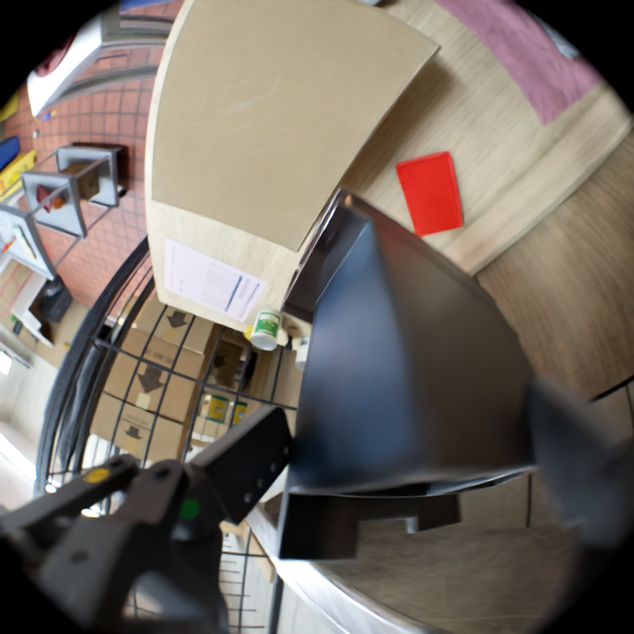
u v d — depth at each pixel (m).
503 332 0.097
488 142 0.191
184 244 0.441
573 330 0.145
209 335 0.891
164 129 0.156
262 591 0.484
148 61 0.337
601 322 0.107
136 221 1.288
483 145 0.199
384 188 0.306
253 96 0.139
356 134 0.170
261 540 0.164
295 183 0.227
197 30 0.056
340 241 0.103
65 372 0.415
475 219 0.310
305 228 0.280
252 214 0.266
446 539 0.149
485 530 0.141
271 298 0.579
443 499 0.075
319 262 0.112
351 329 0.066
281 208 0.257
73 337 2.245
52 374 1.814
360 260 0.084
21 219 0.287
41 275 1.480
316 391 0.073
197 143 0.179
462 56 0.093
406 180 0.275
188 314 0.880
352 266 0.091
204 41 0.072
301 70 0.115
